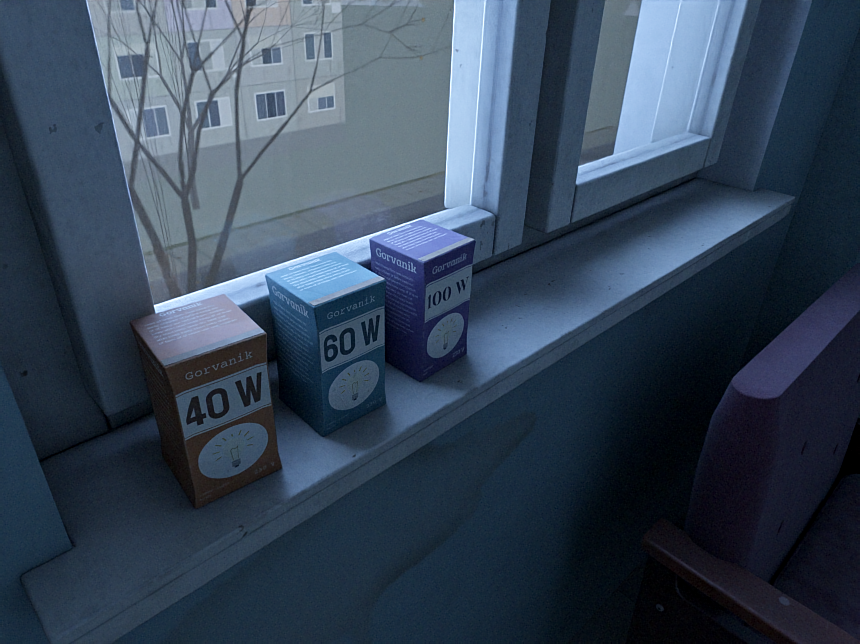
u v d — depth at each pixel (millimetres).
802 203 1181
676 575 819
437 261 478
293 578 541
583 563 1138
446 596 777
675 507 1492
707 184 1001
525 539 889
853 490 1098
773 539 877
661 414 1112
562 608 1158
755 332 1330
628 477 1123
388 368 540
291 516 420
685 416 1230
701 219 868
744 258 1090
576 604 1215
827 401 848
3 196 356
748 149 964
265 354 383
